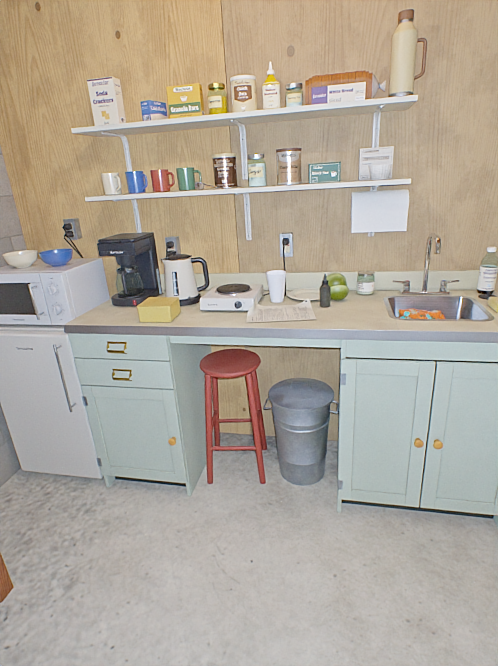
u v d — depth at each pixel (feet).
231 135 6.000
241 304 5.589
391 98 4.770
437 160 5.586
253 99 5.391
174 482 6.692
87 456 6.625
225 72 5.716
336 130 5.700
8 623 4.724
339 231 6.189
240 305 5.574
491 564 5.069
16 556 5.588
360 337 4.820
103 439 6.328
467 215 5.759
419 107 5.405
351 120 5.618
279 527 5.792
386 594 4.788
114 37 5.836
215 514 6.086
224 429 7.995
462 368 4.755
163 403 5.853
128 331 5.443
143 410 5.974
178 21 5.602
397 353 4.909
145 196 5.796
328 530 5.695
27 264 6.282
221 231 6.558
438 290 5.969
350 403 5.219
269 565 5.234
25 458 6.942
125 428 6.172
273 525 5.832
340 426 5.373
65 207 6.952
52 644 4.478
